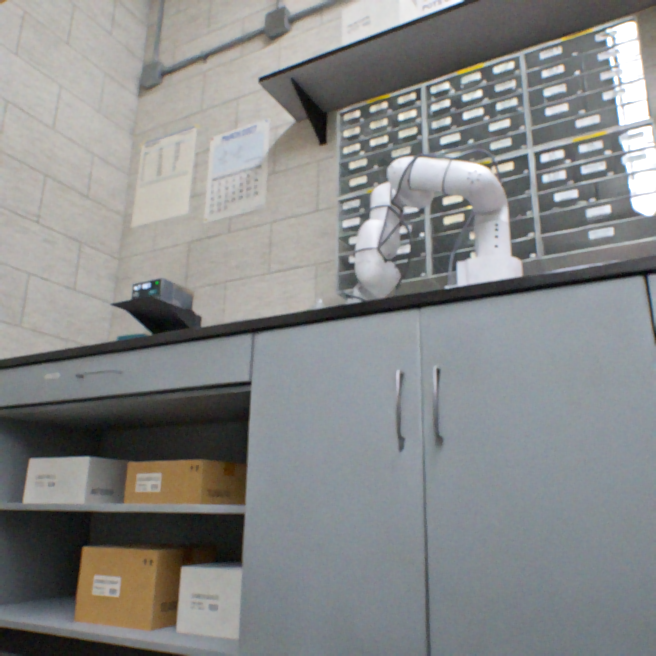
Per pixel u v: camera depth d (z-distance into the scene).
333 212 2.180
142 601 1.633
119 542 2.226
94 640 1.570
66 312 2.399
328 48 2.400
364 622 1.231
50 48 2.490
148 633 1.573
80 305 2.462
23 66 2.366
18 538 2.059
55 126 2.464
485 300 1.285
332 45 2.394
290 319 1.501
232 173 2.471
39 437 2.174
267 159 2.398
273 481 1.416
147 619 1.611
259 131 2.459
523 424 1.184
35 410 1.923
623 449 1.091
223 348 1.594
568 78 1.720
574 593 1.069
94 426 2.288
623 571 1.043
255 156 2.434
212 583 1.588
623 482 1.077
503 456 1.186
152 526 2.173
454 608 1.156
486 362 1.250
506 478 1.173
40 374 1.921
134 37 2.935
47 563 2.141
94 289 2.534
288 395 1.458
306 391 1.437
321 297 2.110
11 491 2.058
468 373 1.262
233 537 2.002
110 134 2.720
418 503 1.241
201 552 1.813
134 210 2.706
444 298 1.320
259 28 2.588
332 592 1.279
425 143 1.890
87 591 1.724
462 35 1.932
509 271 1.368
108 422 2.173
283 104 2.273
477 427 1.224
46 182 2.393
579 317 1.186
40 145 2.390
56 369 1.891
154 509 1.620
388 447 1.303
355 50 2.001
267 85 2.172
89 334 2.484
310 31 2.473
